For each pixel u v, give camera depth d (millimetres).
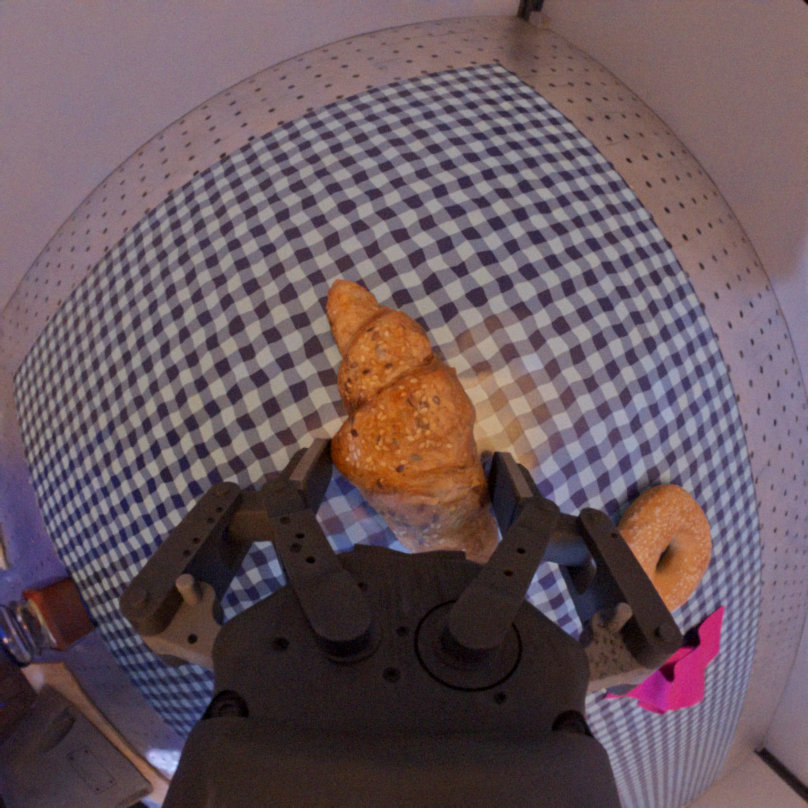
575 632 152
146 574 57
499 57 168
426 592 68
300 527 77
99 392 168
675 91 123
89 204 178
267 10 111
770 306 153
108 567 164
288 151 168
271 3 106
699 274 157
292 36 150
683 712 141
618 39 122
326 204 165
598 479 155
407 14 159
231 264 166
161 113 158
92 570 164
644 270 158
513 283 160
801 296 122
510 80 166
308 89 172
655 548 126
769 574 144
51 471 169
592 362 158
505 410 158
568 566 95
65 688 155
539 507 97
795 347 148
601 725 147
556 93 165
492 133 164
